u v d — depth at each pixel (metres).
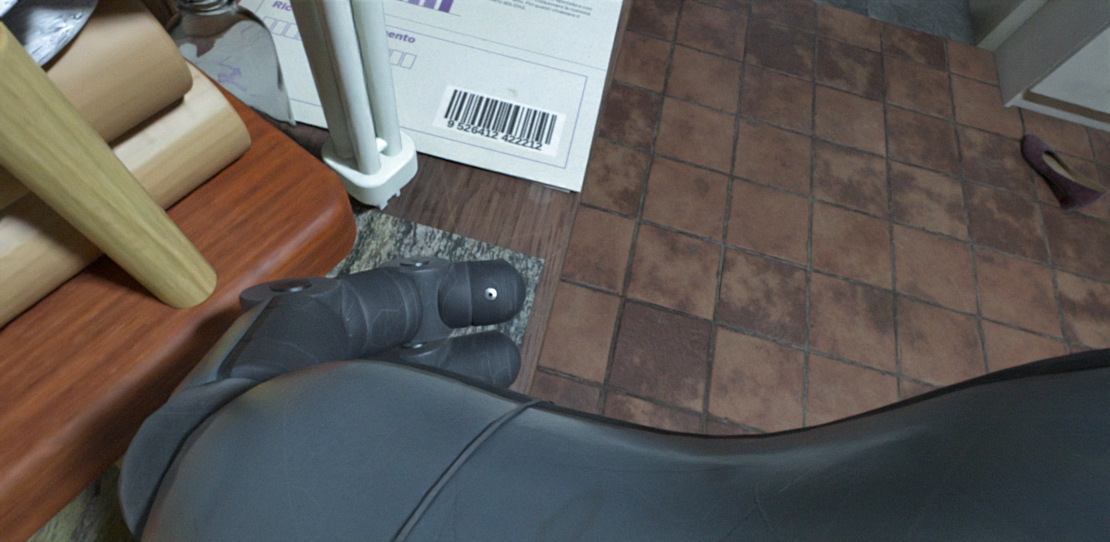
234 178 0.143
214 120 0.126
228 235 0.136
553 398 1.059
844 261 1.280
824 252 1.285
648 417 1.066
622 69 1.463
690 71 1.490
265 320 0.078
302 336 0.075
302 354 0.070
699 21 1.583
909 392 1.155
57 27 0.090
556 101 0.312
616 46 0.344
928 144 1.479
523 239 0.276
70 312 0.124
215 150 0.129
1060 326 1.276
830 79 1.543
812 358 1.163
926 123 1.513
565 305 1.147
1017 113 1.577
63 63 0.094
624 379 1.093
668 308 1.175
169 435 0.051
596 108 0.313
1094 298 1.321
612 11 0.351
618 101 1.412
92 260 0.122
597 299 1.161
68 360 0.119
